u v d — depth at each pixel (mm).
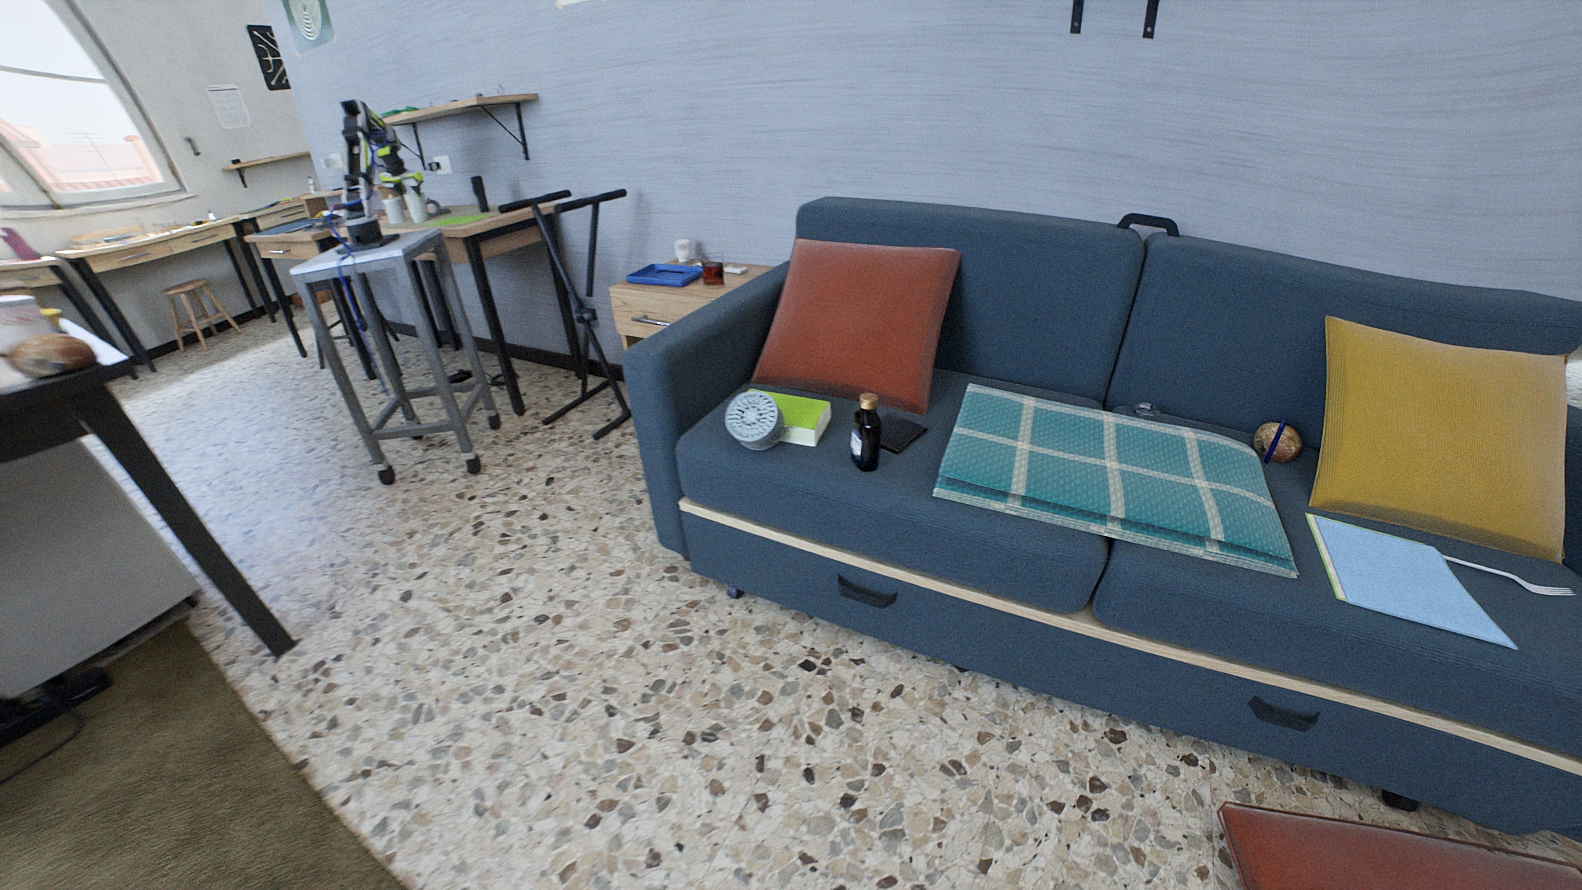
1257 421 1062
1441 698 609
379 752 942
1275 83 905
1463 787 662
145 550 1082
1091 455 929
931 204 1288
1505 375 720
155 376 2752
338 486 1711
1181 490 830
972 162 1299
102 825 763
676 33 1439
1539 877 606
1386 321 839
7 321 711
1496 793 644
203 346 3037
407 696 1056
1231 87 950
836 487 963
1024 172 1256
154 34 2640
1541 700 554
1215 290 984
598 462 1795
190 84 2834
